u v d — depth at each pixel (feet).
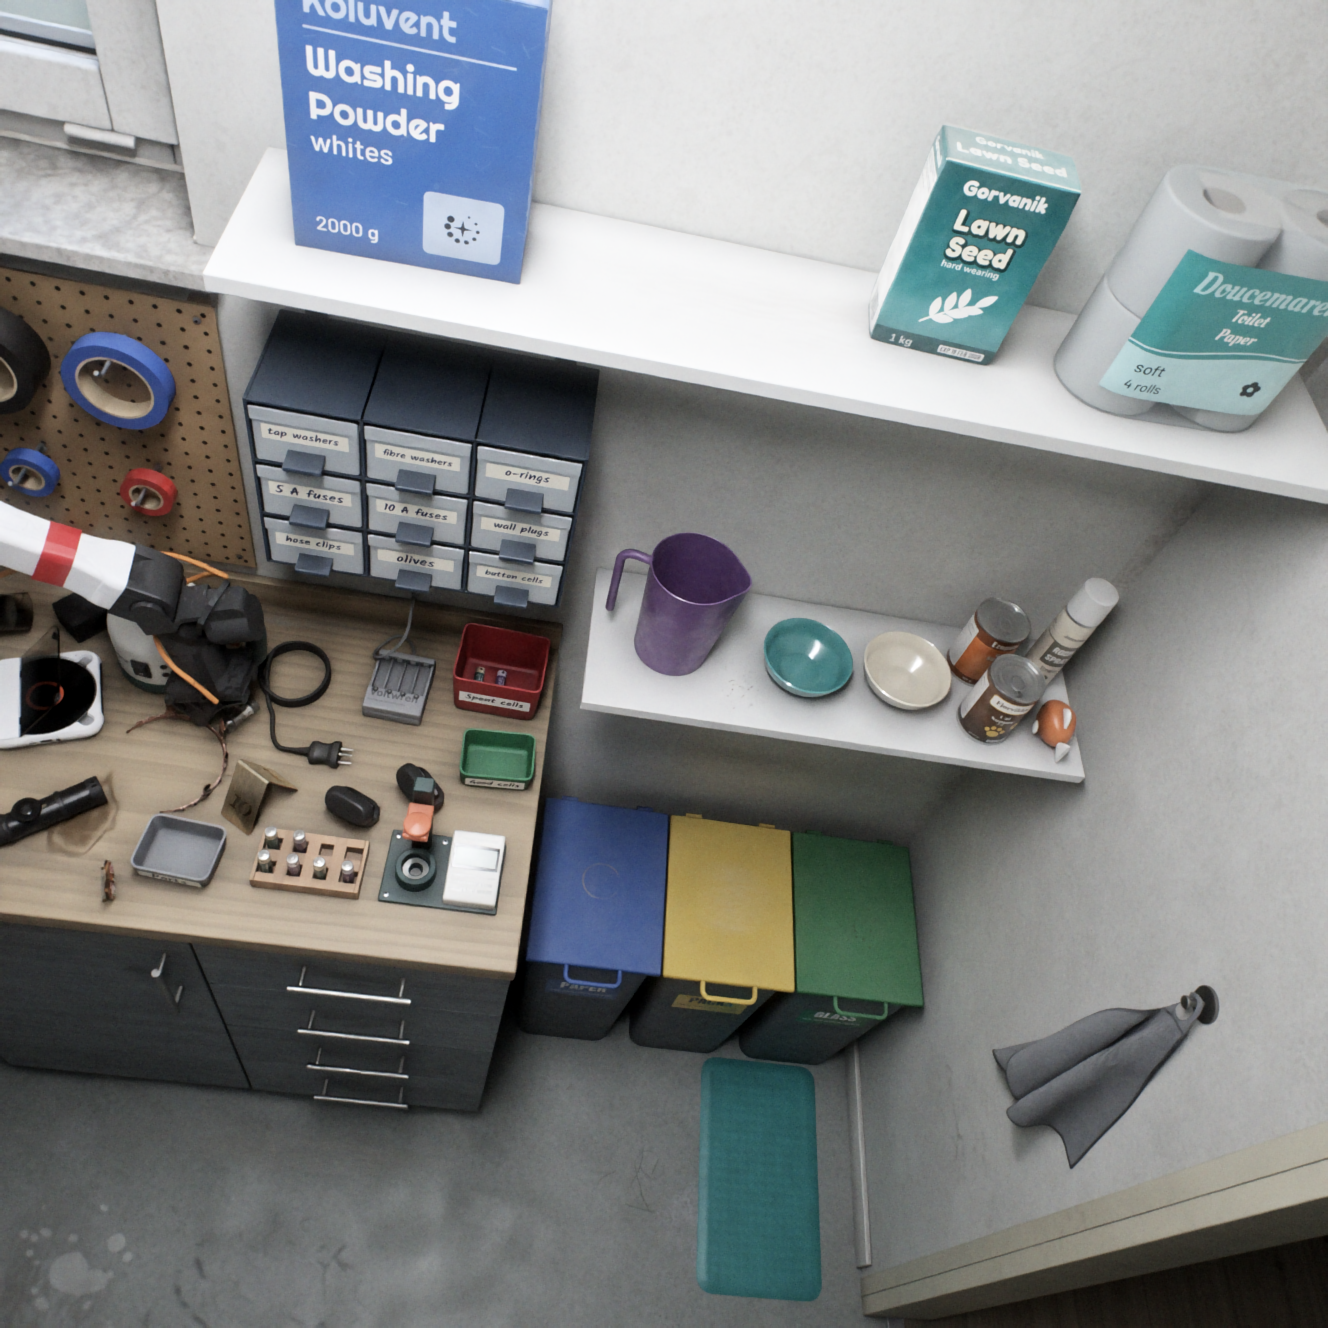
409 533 4.012
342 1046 5.497
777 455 4.332
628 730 6.047
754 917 6.180
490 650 5.168
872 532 4.663
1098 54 3.051
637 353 3.140
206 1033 5.434
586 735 6.112
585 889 6.073
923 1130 6.087
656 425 4.238
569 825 6.293
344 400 3.675
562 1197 6.553
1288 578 3.847
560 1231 6.443
